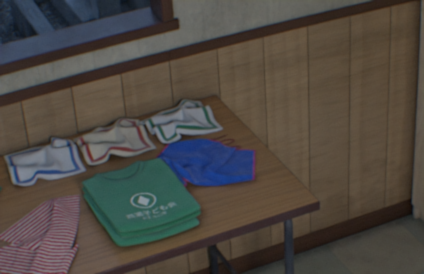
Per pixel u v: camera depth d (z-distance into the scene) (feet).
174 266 10.976
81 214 8.438
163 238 8.131
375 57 10.815
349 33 10.488
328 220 11.715
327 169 11.307
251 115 10.435
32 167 8.906
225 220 8.310
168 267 10.943
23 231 8.243
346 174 11.482
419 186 11.783
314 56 10.429
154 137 9.429
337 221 11.792
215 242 8.183
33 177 8.874
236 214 8.375
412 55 11.047
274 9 9.917
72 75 9.230
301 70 10.442
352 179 11.565
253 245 11.363
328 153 11.194
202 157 9.070
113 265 7.857
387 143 11.539
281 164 8.981
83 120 9.525
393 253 11.685
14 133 9.237
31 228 8.275
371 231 12.049
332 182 11.443
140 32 9.311
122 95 9.591
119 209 8.146
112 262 7.888
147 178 8.523
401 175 11.908
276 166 8.956
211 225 8.259
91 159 9.106
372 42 10.692
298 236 11.620
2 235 8.203
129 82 9.555
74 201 8.584
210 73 9.938
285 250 8.814
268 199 8.540
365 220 11.980
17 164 9.044
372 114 11.208
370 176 11.676
